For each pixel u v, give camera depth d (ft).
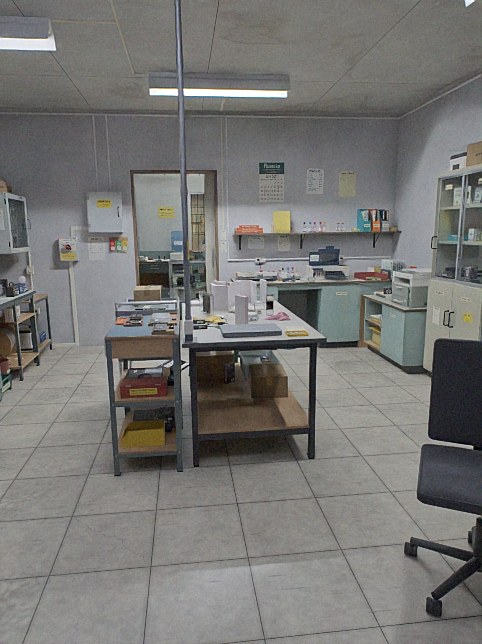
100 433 10.449
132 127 17.353
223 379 11.823
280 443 9.837
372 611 5.469
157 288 11.686
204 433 8.794
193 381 8.561
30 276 17.875
